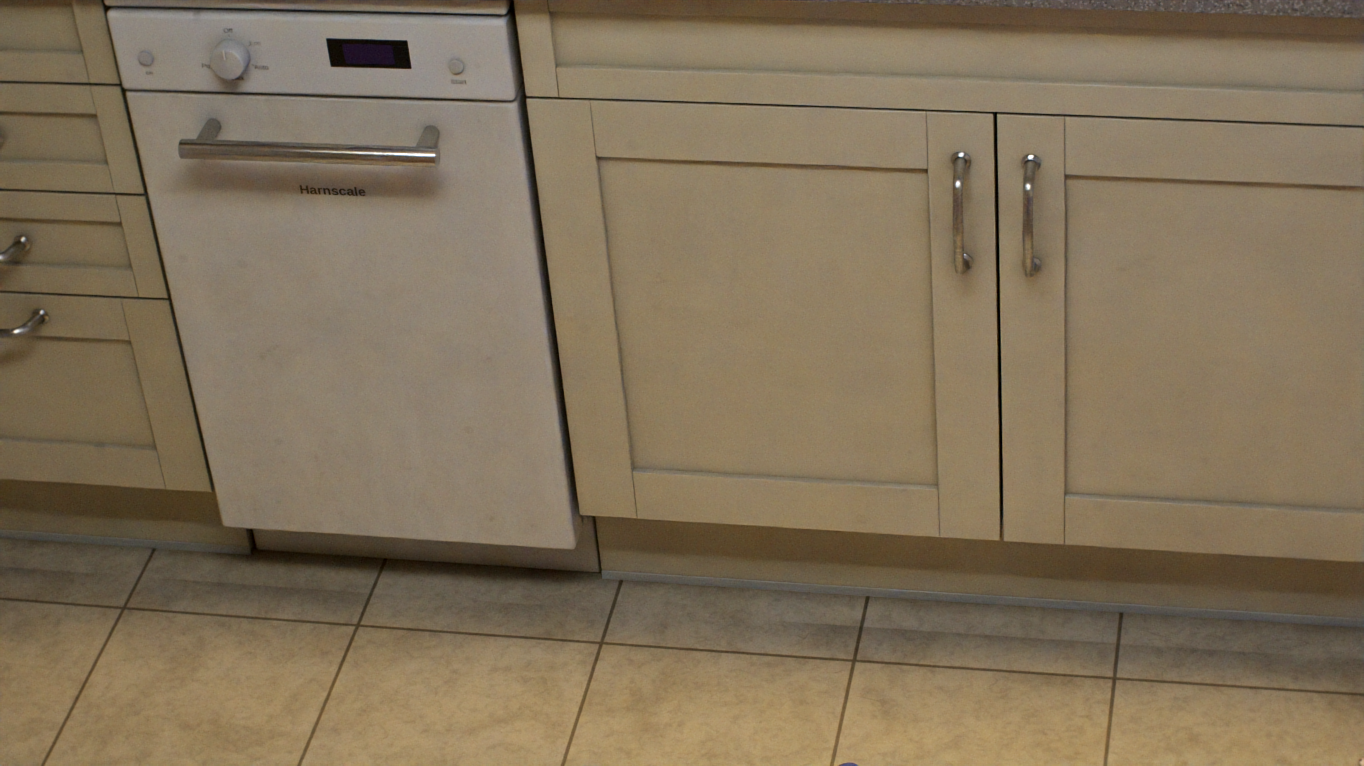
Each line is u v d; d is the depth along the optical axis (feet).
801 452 10.529
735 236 9.994
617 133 9.792
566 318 10.321
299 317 10.501
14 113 10.255
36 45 10.053
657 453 10.661
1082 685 10.632
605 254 10.114
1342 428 10.004
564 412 10.665
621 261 10.152
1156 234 9.660
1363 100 9.166
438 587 11.376
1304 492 10.207
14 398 11.106
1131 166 9.486
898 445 10.424
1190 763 10.254
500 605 11.258
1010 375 10.104
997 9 9.220
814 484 10.577
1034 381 10.100
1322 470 10.132
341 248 10.269
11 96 10.179
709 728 10.598
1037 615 10.971
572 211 10.027
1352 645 10.693
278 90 9.881
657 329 10.307
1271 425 10.054
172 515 11.589
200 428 11.013
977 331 10.014
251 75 9.864
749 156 9.748
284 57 9.792
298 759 10.625
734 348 10.294
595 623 11.129
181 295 10.542
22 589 11.558
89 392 11.012
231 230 10.312
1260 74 9.210
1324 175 9.365
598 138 9.819
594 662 10.944
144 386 10.904
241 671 11.052
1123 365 10.017
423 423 10.700
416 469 10.847
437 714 10.771
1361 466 10.089
